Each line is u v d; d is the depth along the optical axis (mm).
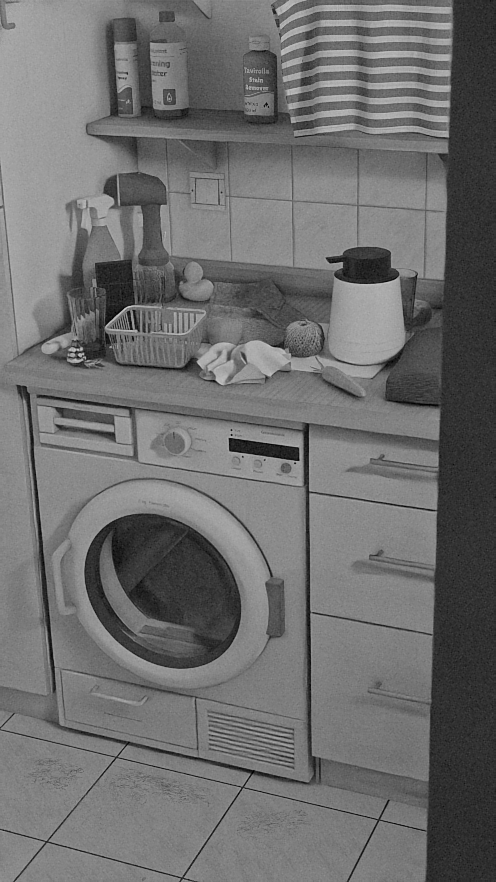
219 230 3119
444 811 840
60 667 3042
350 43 2362
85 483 2825
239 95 2984
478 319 714
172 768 2987
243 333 2837
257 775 2957
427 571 2572
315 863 2695
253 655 2776
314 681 2768
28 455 2856
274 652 2800
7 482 2882
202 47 2975
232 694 2883
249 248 3107
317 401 2495
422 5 2289
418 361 2503
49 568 2947
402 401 2473
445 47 2297
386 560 2556
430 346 2576
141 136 2855
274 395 2528
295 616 2746
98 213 2846
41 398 2781
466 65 668
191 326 2899
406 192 2917
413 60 2335
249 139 2765
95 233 2861
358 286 2583
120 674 2982
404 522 2552
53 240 2835
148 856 2727
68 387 2679
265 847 2742
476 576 771
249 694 2865
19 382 2720
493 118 672
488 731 806
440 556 775
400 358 2548
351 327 2611
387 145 2659
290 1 2355
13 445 2839
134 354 2737
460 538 765
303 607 2731
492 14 654
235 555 2689
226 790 2912
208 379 2609
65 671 3039
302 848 2737
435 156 2864
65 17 2766
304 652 2771
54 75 2756
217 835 2780
